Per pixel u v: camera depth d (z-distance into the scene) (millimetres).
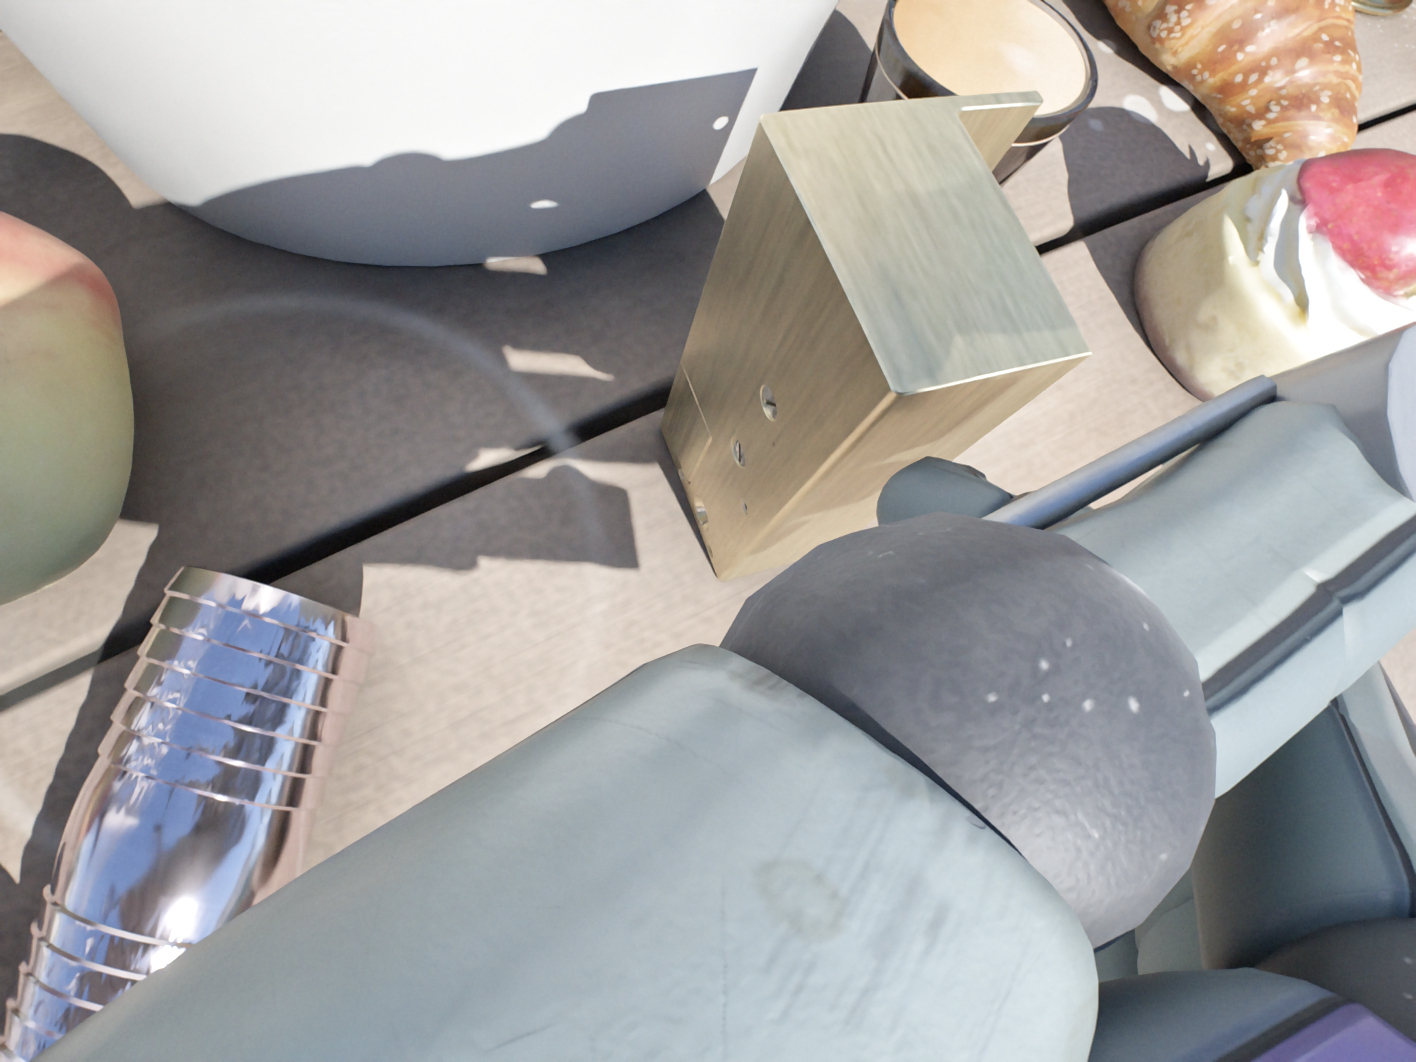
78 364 132
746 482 148
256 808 129
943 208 98
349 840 161
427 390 191
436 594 178
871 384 94
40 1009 111
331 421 185
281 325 189
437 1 113
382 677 172
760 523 148
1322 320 191
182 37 117
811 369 108
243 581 135
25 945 144
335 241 184
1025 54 174
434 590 179
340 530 181
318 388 187
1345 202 182
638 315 205
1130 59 269
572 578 185
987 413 109
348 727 168
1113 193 247
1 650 158
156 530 171
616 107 154
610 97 150
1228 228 201
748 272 117
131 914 116
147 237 190
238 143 146
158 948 117
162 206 193
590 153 166
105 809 121
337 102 133
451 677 174
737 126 193
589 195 184
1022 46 175
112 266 186
